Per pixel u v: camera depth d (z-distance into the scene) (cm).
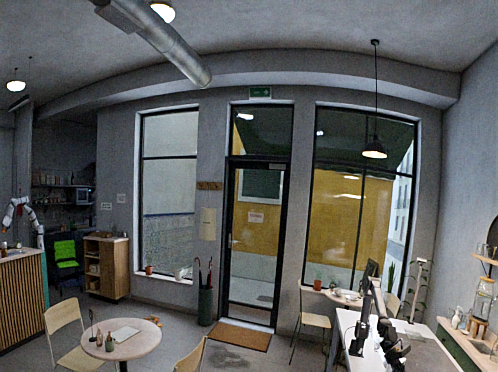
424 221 291.3
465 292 205.8
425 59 200.9
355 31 204.3
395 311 283.8
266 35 251.3
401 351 112.0
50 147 531.3
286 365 319.9
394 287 718.8
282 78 297.9
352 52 244.6
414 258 305.4
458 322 172.5
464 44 168.3
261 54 283.4
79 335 348.6
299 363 325.2
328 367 250.6
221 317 442.1
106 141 445.2
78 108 413.1
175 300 453.7
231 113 374.3
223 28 246.1
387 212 527.0
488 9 143.6
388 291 331.1
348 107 310.5
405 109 271.2
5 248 271.6
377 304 135.0
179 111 402.6
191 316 438.9
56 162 556.7
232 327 407.8
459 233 223.7
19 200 296.8
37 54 245.7
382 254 548.4
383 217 532.6
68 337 340.0
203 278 425.9
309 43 251.3
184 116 561.8
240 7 206.9
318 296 364.8
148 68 338.8
